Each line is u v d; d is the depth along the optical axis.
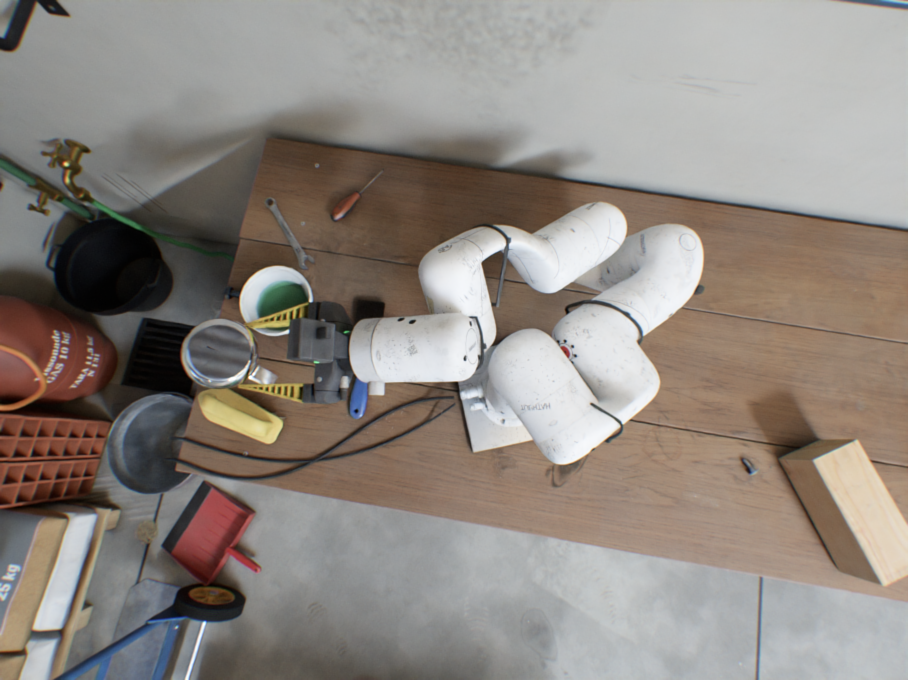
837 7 0.571
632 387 0.621
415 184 1.002
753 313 0.939
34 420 1.407
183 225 1.719
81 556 1.481
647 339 0.931
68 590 1.455
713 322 0.936
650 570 1.588
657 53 0.676
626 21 0.635
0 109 1.137
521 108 0.832
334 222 0.987
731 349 0.925
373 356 0.537
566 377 0.594
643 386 0.623
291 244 0.972
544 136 0.895
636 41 0.663
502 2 0.639
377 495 0.878
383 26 0.711
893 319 0.933
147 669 1.541
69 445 1.569
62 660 1.483
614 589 1.577
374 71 0.805
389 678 1.532
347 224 0.985
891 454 0.883
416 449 0.894
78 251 1.658
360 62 0.790
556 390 0.585
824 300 0.942
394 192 0.999
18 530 1.336
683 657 1.535
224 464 0.892
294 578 1.595
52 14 0.796
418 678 1.531
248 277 0.965
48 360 1.423
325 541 1.617
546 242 0.631
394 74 0.804
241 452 0.896
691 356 0.923
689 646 1.541
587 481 0.879
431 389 0.916
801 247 0.965
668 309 0.703
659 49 0.669
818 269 0.955
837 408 0.900
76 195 1.272
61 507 1.504
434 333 0.512
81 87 0.993
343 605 1.577
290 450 0.896
